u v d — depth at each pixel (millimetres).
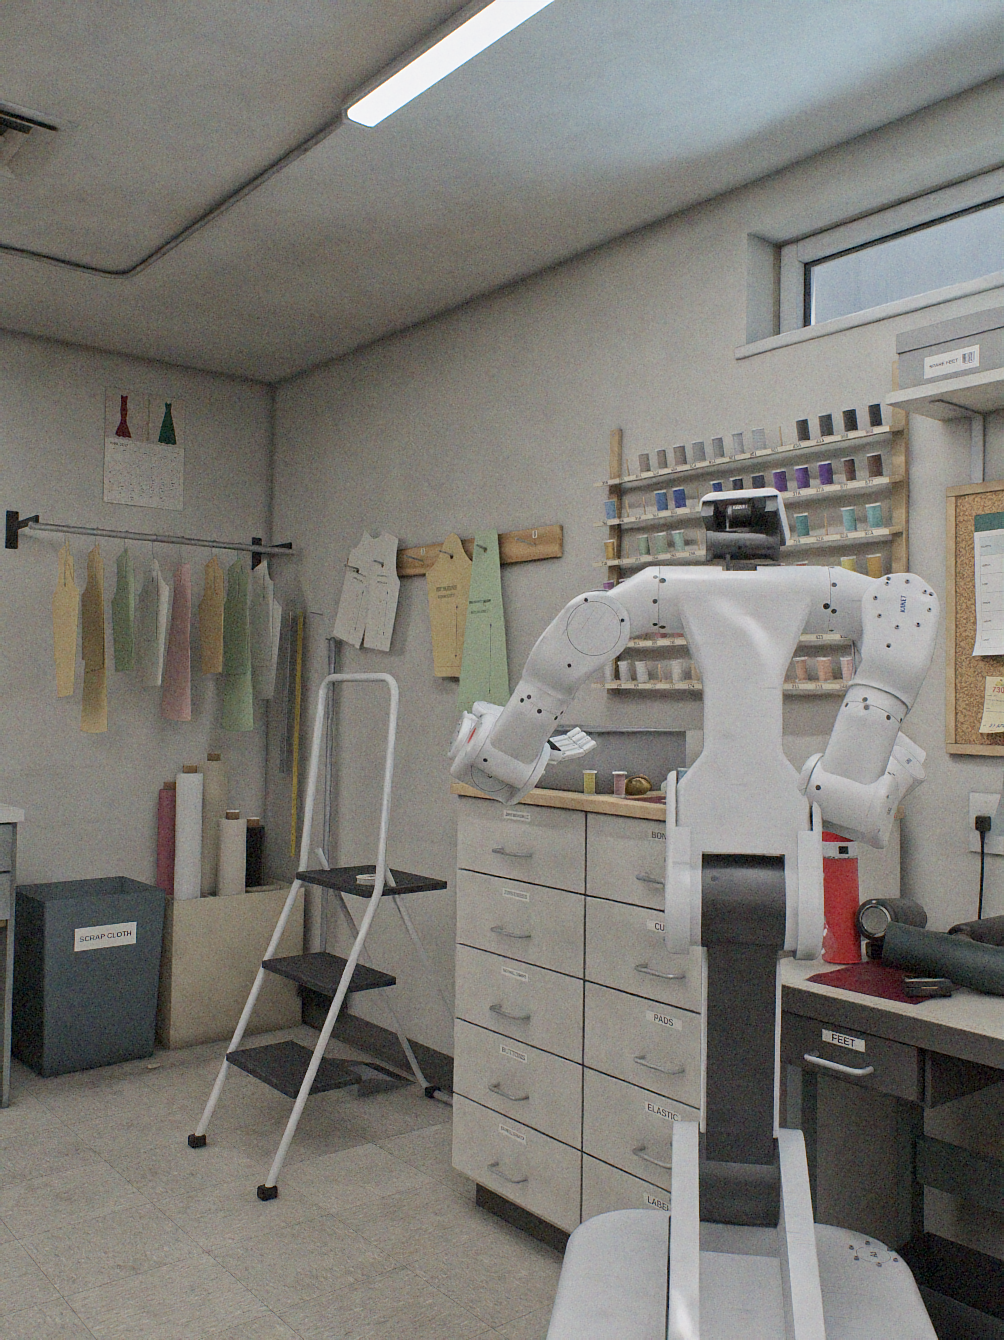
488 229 3023
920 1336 1500
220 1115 3274
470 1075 2662
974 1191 2015
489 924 2627
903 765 1844
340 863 4058
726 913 1612
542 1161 2458
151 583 3984
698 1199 1605
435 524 3678
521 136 2519
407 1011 3705
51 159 2662
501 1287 2345
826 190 2553
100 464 4131
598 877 2355
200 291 3524
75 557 4069
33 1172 2868
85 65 2259
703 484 2803
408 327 3838
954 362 2100
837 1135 2171
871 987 1801
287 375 4441
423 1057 3622
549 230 3023
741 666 1677
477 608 3400
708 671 1683
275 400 4562
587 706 3097
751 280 2733
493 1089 2539
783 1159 1659
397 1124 3226
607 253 3097
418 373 3783
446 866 3568
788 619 1677
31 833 3957
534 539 3259
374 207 2897
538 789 2592
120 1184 2806
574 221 2964
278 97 2370
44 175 2746
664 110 2398
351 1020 3959
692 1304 1462
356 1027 3932
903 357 2185
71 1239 2522
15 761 3928
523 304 3369
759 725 1659
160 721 4255
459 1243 2531
